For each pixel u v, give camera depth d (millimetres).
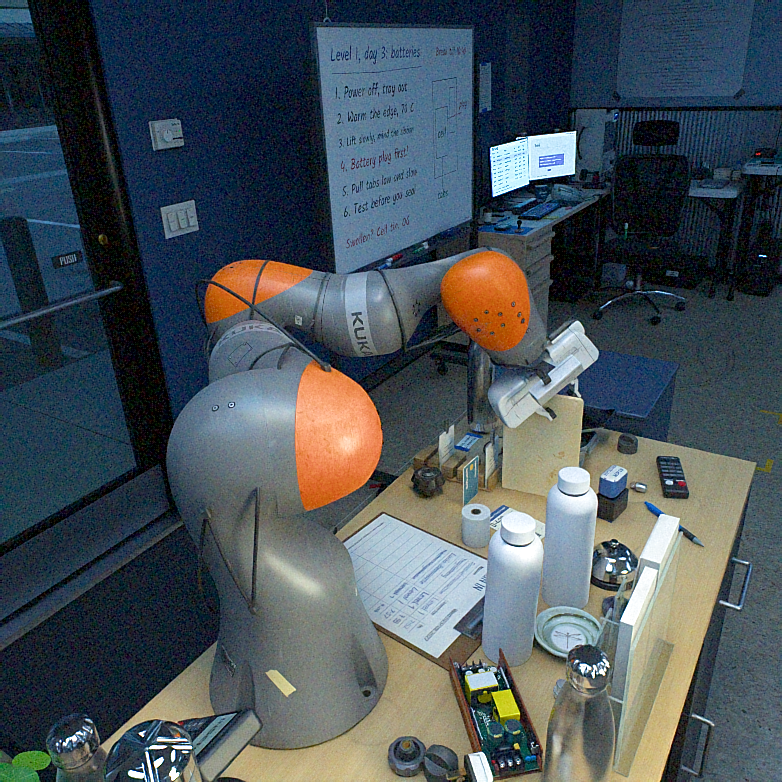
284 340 958
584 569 1008
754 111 5061
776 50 4869
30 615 2443
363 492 3053
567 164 5073
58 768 647
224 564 783
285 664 829
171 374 2732
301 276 1104
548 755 745
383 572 1131
